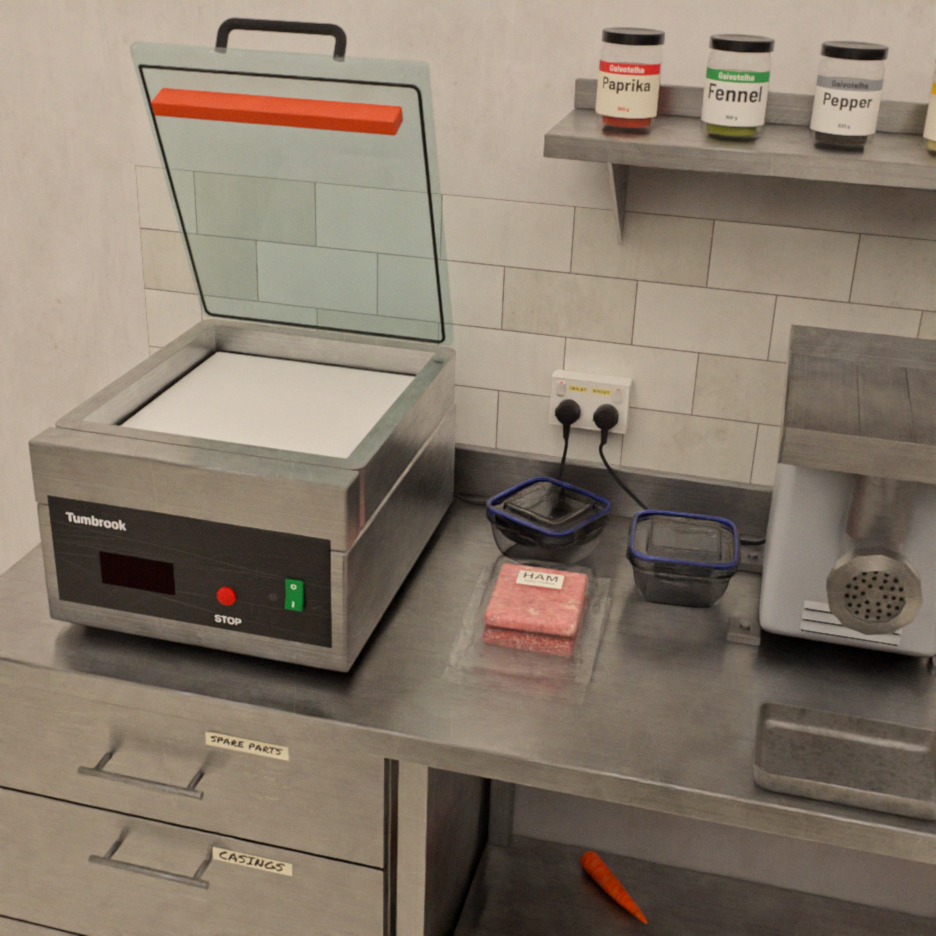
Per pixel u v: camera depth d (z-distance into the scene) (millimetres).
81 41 1926
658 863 2275
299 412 1745
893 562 1381
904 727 1472
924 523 1534
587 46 1741
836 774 1427
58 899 1768
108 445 1530
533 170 1829
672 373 1897
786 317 1819
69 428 1573
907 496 1432
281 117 1599
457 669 1598
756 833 2194
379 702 1529
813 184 1738
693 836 2231
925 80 1650
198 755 1591
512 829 2295
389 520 1642
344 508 1457
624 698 1553
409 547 1761
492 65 1784
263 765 1570
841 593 1409
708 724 1510
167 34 1887
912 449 1368
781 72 1691
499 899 2154
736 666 1625
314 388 1828
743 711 1537
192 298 2052
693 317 1854
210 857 1659
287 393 1807
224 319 2053
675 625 1709
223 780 1598
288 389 1821
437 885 1936
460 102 1816
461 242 1898
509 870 2218
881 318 1785
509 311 1923
